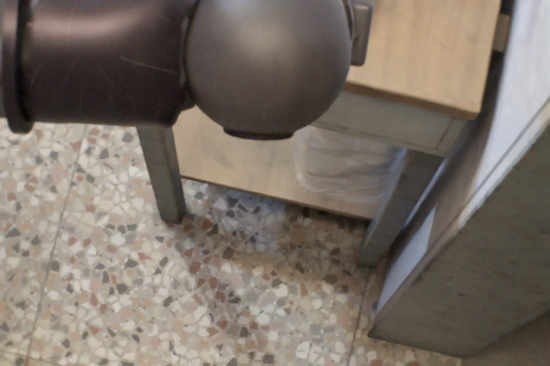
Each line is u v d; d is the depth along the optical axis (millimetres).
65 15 521
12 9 515
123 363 1673
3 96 527
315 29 527
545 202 853
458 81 954
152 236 1702
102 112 541
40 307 1683
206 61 530
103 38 522
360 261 1667
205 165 1555
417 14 962
